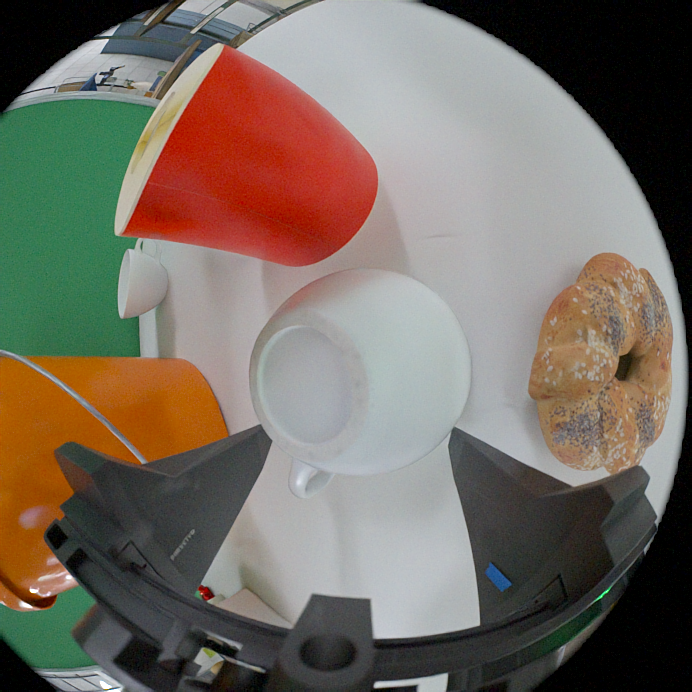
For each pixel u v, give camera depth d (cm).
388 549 12.2
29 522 6.4
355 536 13.8
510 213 6.1
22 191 13.9
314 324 6.7
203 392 21.4
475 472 6.3
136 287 23.9
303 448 7.5
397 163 8.9
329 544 15.5
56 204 21.9
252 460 9.3
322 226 9.9
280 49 10.2
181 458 6.9
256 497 20.7
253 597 25.0
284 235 9.8
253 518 21.7
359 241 11.4
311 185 7.6
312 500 16.0
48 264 24.7
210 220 7.5
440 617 9.2
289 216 8.6
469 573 8.5
